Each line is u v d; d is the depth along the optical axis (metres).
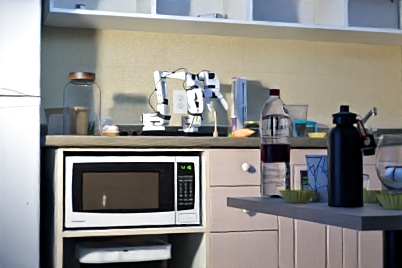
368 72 3.639
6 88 2.421
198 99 2.840
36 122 2.463
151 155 3.249
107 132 2.746
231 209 2.732
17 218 2.423
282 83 3.485
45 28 3.136
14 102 2.430
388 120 3.666
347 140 1.415
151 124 2.961
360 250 2.902
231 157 2.740
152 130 2.873
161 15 2.980
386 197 1.347
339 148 1.419
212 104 3.368
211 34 3.356
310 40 3.531
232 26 3.160
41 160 3.110
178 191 2.690
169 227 2.696
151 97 3.276
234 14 3.238
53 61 3.142
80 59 3.180
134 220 2.633
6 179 2.412
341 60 3.592
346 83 3.597
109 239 3.175
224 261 2.716
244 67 3.426
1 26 2.423
